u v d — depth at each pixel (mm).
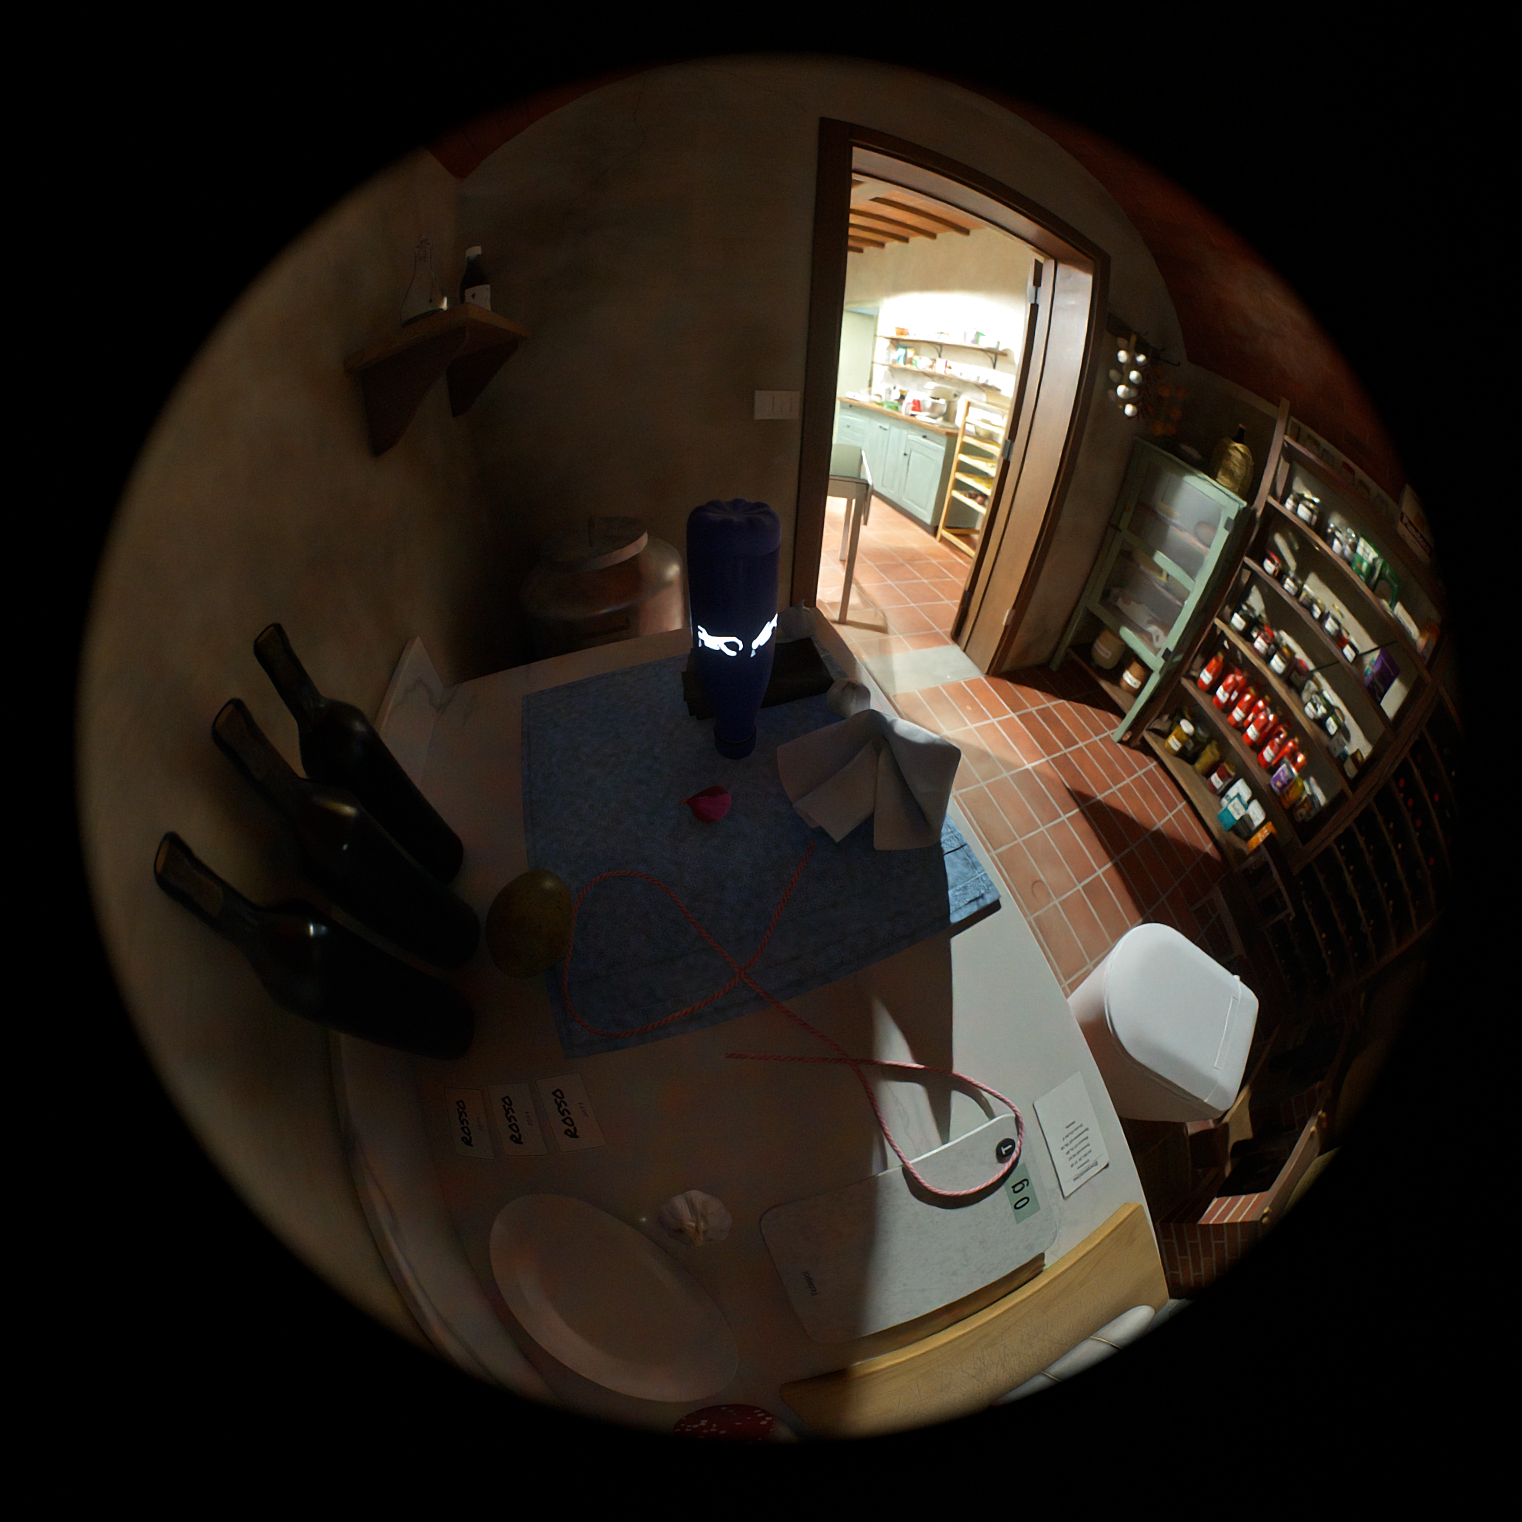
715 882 389
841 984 334
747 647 352
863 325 3761
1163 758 1560
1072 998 893
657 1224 187
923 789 393
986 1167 204
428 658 505
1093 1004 717
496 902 291
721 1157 234
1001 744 1739
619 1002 311
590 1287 125
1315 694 730
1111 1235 111
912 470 3056
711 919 366
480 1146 203
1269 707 988
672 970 334
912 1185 202
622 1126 244
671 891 376
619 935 350
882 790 422
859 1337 99
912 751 393
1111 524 1429
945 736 1755
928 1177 206
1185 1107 455
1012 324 1850
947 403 2593
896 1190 201
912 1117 255
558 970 323
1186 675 1390
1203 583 1081
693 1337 98
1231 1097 363
